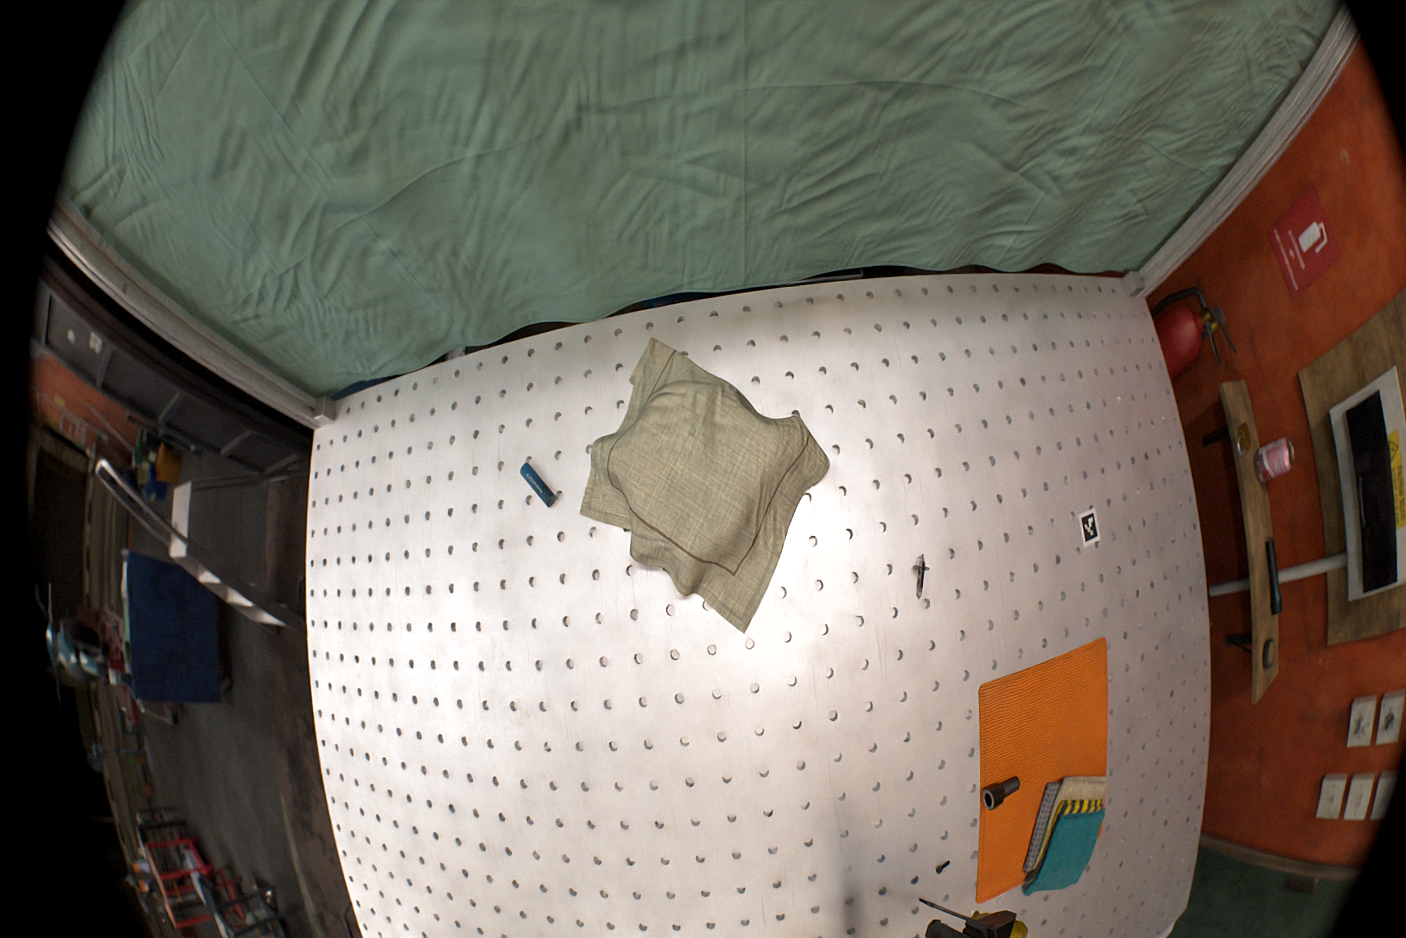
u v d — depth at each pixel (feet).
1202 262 2.093
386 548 1.962
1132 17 0.753
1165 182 1.419
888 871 1.599
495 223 1.526
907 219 1.922
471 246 1.607
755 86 1.214
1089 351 2.138
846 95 1.270
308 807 3.892
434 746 1.738
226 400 3.270
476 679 1.823
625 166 1.454
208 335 1.087
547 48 0.968
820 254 2.083
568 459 2.050
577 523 1.984
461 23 0.781
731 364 2.135
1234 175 1.087
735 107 1.278
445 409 2.126
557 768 1.738
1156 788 1.527
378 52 0.750
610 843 1.659
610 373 2.139
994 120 1.339
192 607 3.459
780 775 1.730
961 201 1.765
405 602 1.900
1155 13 0.675
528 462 2.086
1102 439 2.018
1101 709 1.686
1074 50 0.967
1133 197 1.586
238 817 3.496
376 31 0.690
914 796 1.680
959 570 1.900
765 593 1.905
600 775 1.734
